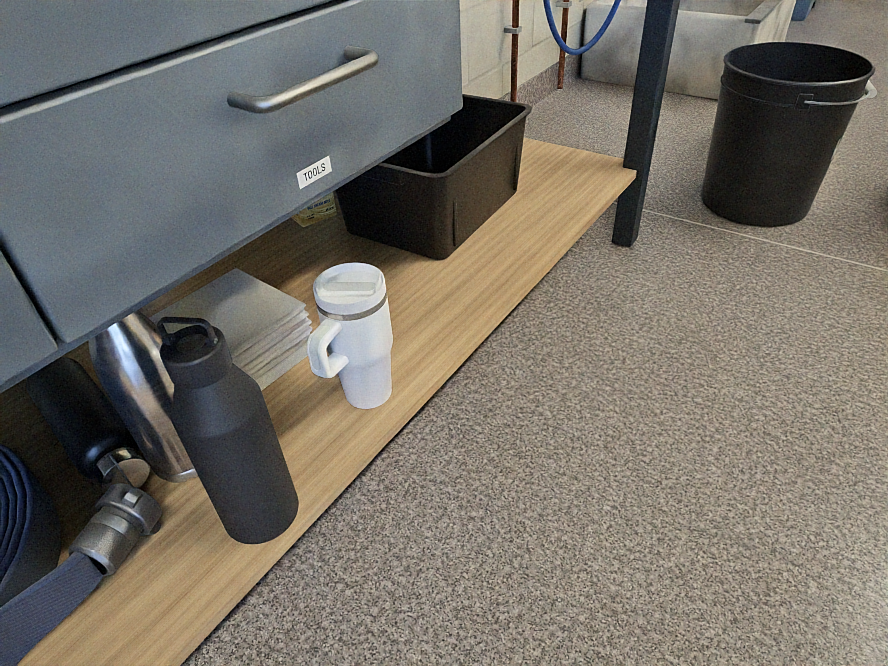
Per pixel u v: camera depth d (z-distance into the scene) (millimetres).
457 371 1185
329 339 721
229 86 415
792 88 1302
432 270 1102
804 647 770
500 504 951
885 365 1141
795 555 864
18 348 357
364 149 550
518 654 780
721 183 1532
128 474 730
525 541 901
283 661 788
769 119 1362
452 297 1037
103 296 390
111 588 664
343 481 761
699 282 1367
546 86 2279
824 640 775
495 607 828
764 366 1155
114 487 677
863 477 957
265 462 631
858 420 1044
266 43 428
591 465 1000
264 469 633
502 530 917
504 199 1260
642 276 1395
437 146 1368
